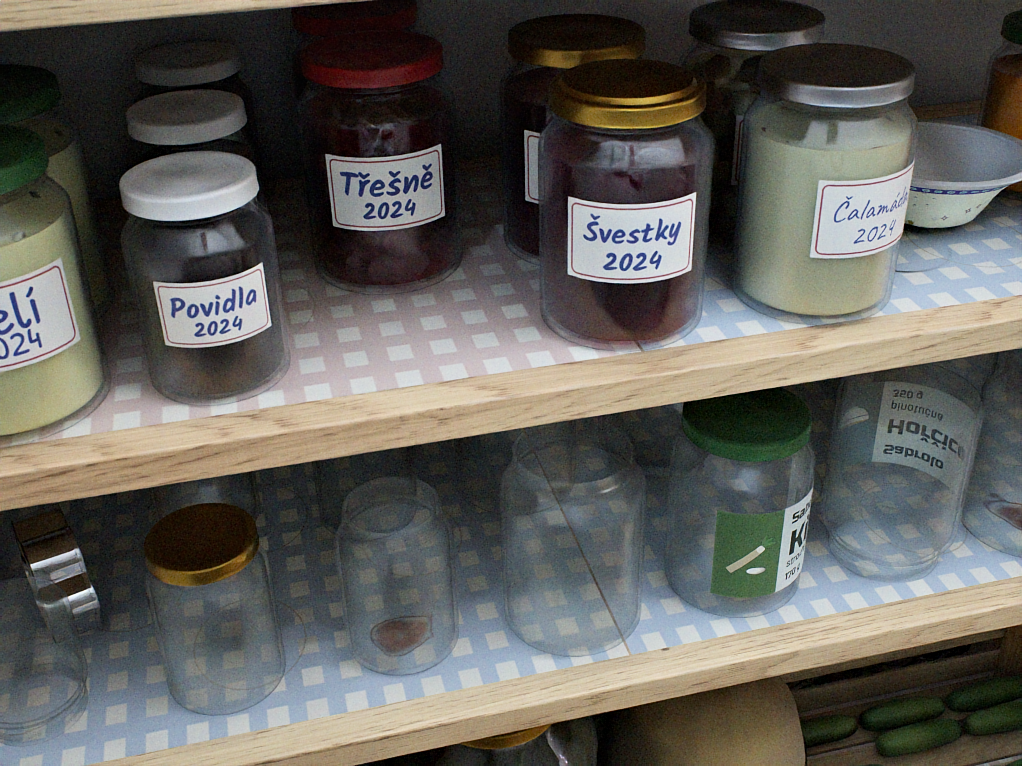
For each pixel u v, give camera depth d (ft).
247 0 1.611
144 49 2.705
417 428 2.030
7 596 2.760
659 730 2.961
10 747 2.374
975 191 2.389
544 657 2.553
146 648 2.604
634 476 3.105
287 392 2.068
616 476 3.106
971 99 3.311
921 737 3.611
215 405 2.037
